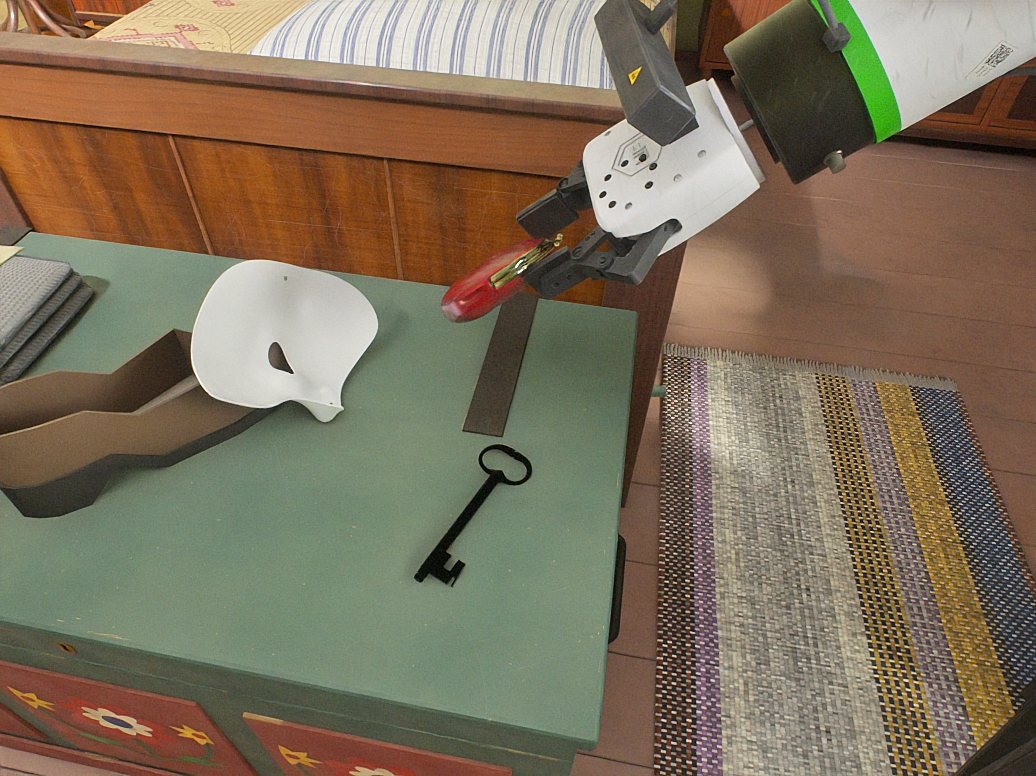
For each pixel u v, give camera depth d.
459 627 0.477
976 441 1.262
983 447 1.259
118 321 0.692
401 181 0.795
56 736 0.750
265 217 0.866
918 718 0.920
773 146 0.429
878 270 1.639
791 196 1.871
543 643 0.471
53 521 0.528
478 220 0.813
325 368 0.626
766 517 1.140
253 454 0.578
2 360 0.611
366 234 0.857
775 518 1.139
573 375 0.654
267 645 0.465
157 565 0.504
